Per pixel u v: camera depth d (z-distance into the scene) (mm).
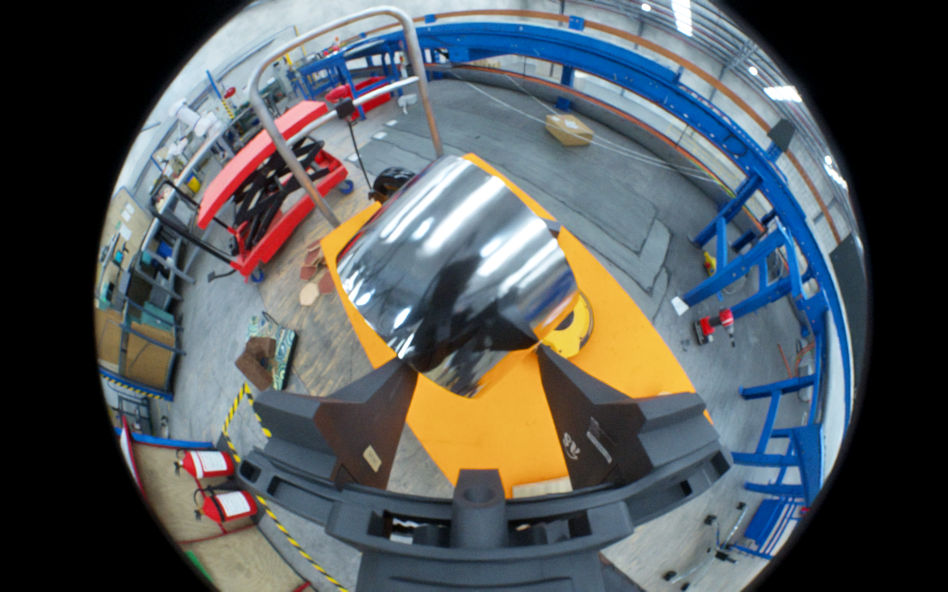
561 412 93
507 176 1219
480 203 85
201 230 1455
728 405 742
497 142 1349
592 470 66
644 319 387
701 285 814
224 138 1316
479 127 1433
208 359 895
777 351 786
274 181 1002
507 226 86
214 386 833
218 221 800
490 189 85
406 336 87
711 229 926
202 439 678
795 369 687
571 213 1118
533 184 1193
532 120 1485
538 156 1288
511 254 88
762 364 780
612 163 1296
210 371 866
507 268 89
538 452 322
